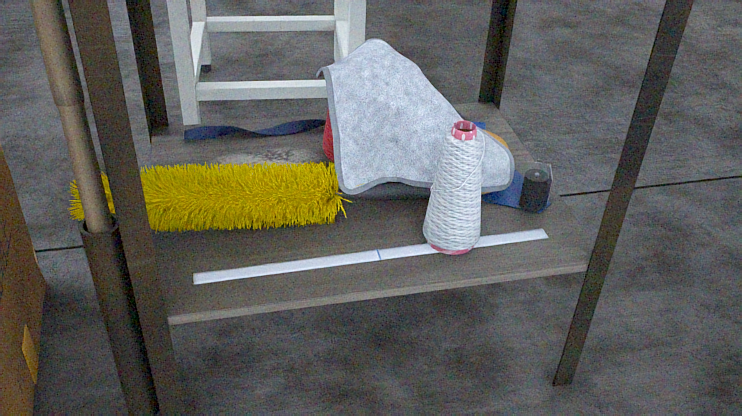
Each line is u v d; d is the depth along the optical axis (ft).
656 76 2.463
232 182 2.969
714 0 7.729
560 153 5.132
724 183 4.906
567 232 3.139
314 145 3.625
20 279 3.355
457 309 3.838
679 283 4.073
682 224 4.517
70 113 2.142
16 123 5.168
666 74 2.467
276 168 2.989
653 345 3.686
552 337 3.703
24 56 6.024
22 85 5.622
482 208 3.255
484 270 2.918
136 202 2.308
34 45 6.199
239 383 3.389
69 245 4.129
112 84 2.053
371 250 2.988
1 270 3.027
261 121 3.793
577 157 5.098
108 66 2.018
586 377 3.500
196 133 3.607
